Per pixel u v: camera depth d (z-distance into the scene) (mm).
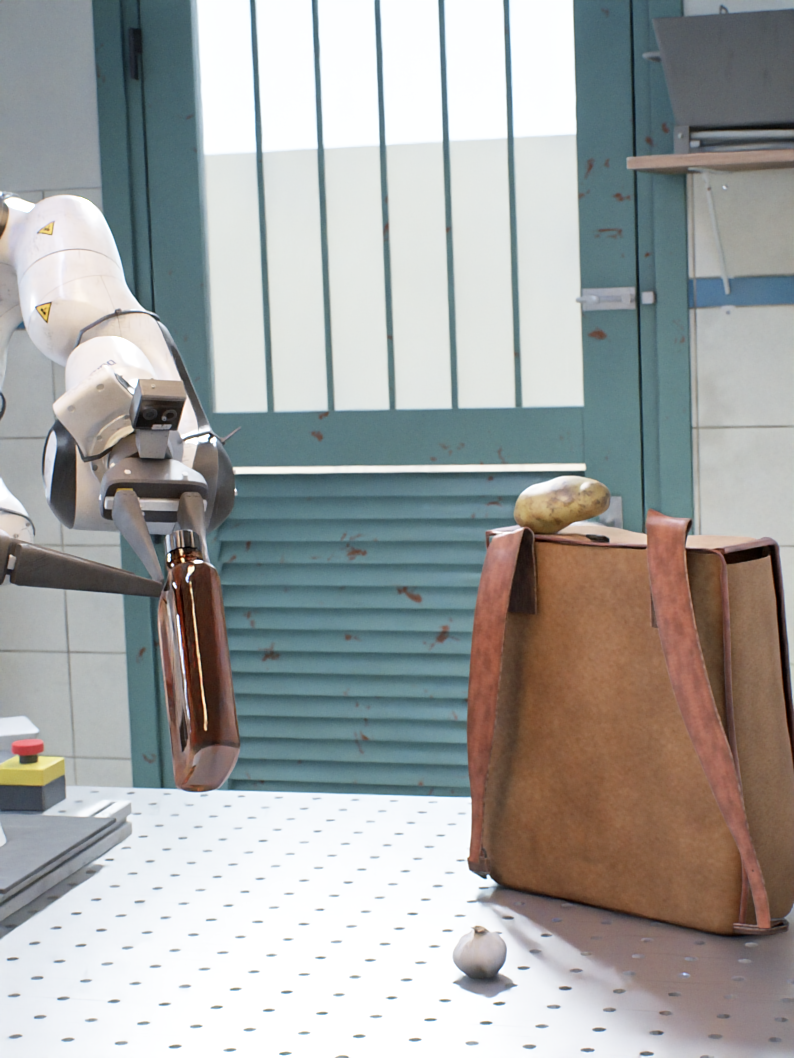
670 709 2174
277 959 2154
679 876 2190
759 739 2156
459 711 4012
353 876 2436
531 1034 1919
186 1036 1948
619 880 2247
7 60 4106
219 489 2165
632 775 2218
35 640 4233
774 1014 1945
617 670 2215
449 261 3903
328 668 4073
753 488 3786
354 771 4091
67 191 4098
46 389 4161
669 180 3758
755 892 2088
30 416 4178
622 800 2230
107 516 1982
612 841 2246
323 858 2515
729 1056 1848
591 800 2258
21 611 4234
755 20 3374
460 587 3997
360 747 4085
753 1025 1920
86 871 2500
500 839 2354
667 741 2181
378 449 3984
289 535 4064
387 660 4048
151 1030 1967
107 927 2282
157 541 4111
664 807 2193
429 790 4058
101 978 2118
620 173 3792
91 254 2289
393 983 2069
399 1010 1994
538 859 2319
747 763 2141
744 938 2163
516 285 3873
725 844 2146
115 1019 2000
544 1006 1989
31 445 4184
